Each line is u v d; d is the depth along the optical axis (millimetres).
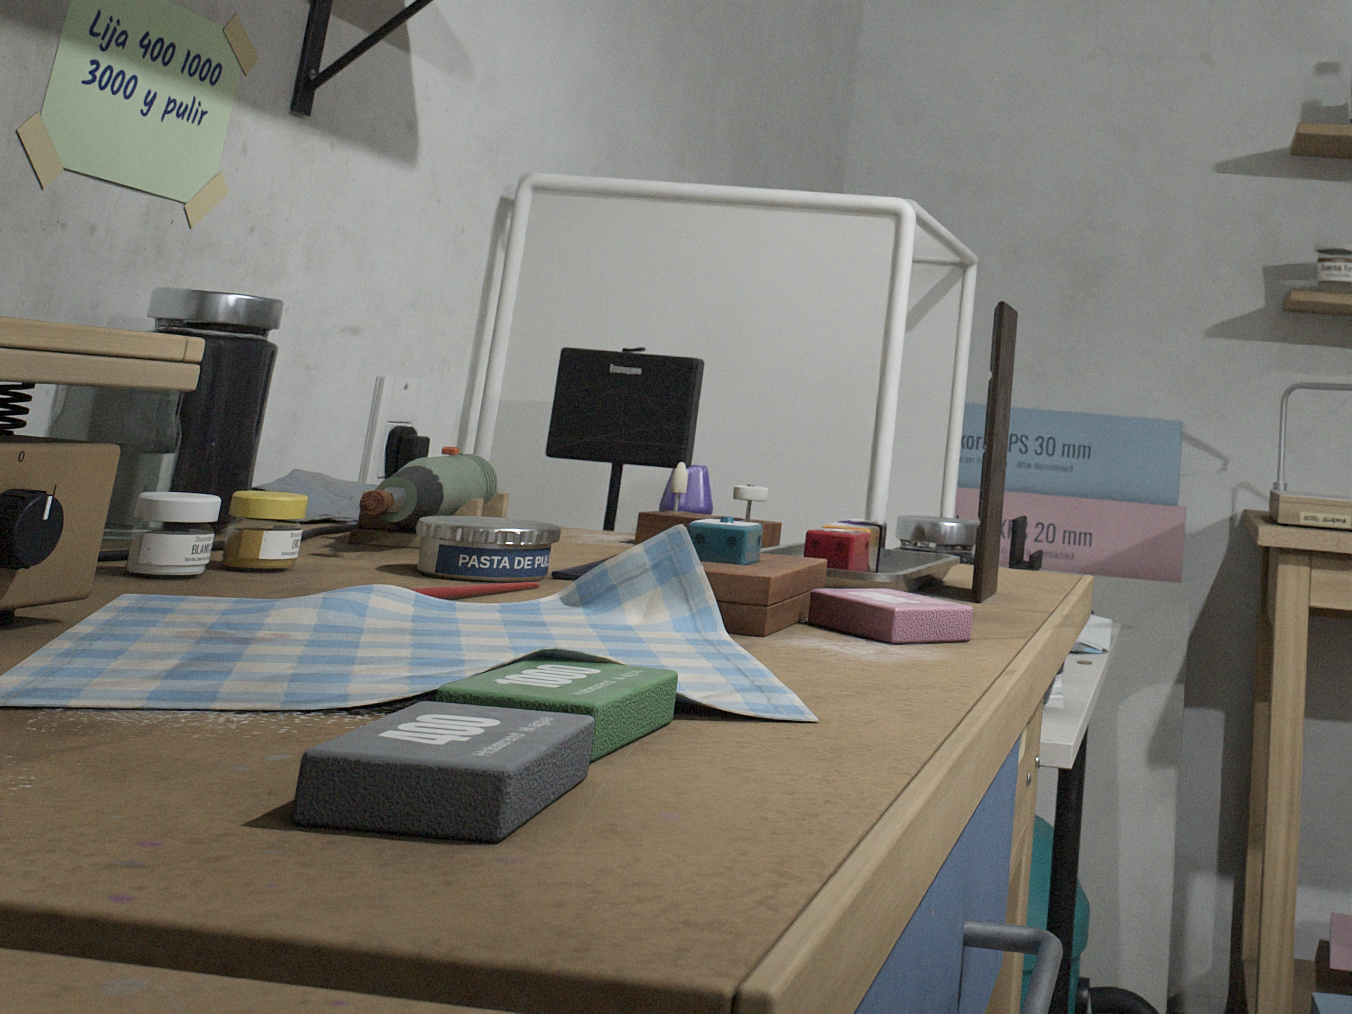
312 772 348
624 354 1304
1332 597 2124
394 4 1281
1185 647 2547
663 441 1284
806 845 366
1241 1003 2458
